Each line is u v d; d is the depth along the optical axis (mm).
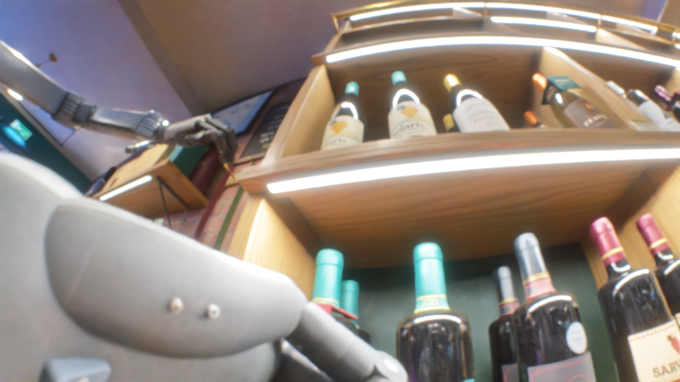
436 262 227
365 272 507
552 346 133
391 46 474
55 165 1763
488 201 303
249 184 251
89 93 1264
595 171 227
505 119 640
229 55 1281
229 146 483
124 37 878
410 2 673
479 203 308
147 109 1552
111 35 924
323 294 230
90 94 1276
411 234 384
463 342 161
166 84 1249
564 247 404
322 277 243
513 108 602
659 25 375
